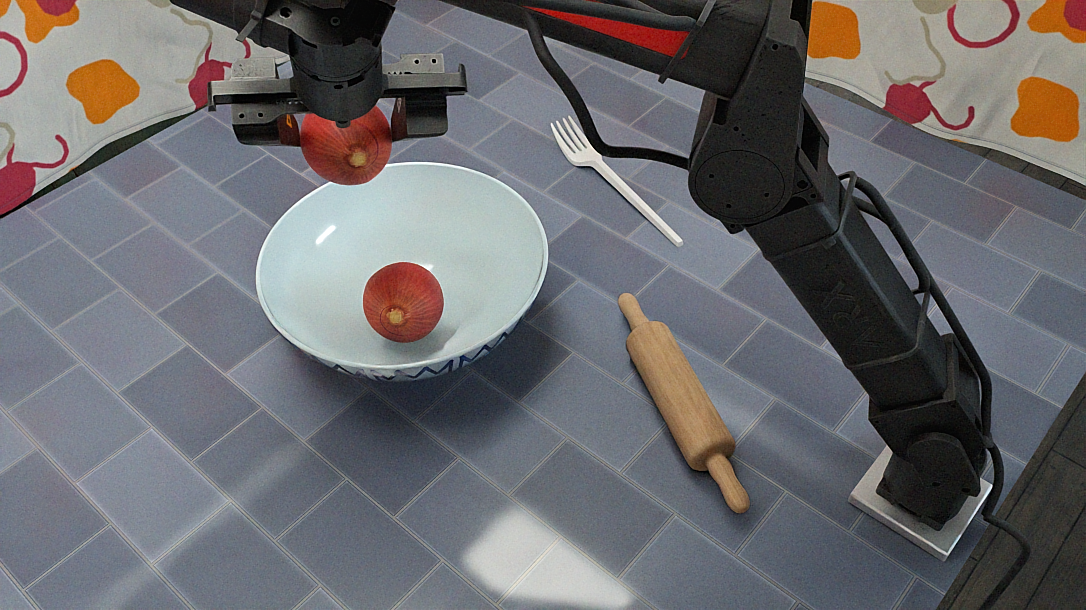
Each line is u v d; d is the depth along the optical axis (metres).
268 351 0.866
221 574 0.719
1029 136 1.007
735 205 0.525
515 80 1.144
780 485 0.762
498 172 1.030
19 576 0.721
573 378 0.839
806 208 0.535
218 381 0.843
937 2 0.972
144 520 0.751
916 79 1.037
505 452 0.788
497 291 0.869
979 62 0.981
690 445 0.750
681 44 0.480
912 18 1.004
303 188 1.017
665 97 1.116
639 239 0.956
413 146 1.062
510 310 0.837
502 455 0.786
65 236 0.973
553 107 1.107
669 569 0.715
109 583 0.716
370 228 0.905
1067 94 0.954
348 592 0.707
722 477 0.736
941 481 0.663
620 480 0.768
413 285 0.798
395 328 0.794
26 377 0.850
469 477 0.772
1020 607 1.432
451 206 0.906
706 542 0.730
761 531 0.735
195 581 0.716
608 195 1.001
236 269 0.937
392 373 0.737
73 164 1.043
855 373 0.627
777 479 0.766
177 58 1.063
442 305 0.824
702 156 0.506
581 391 0.829
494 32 1.216
